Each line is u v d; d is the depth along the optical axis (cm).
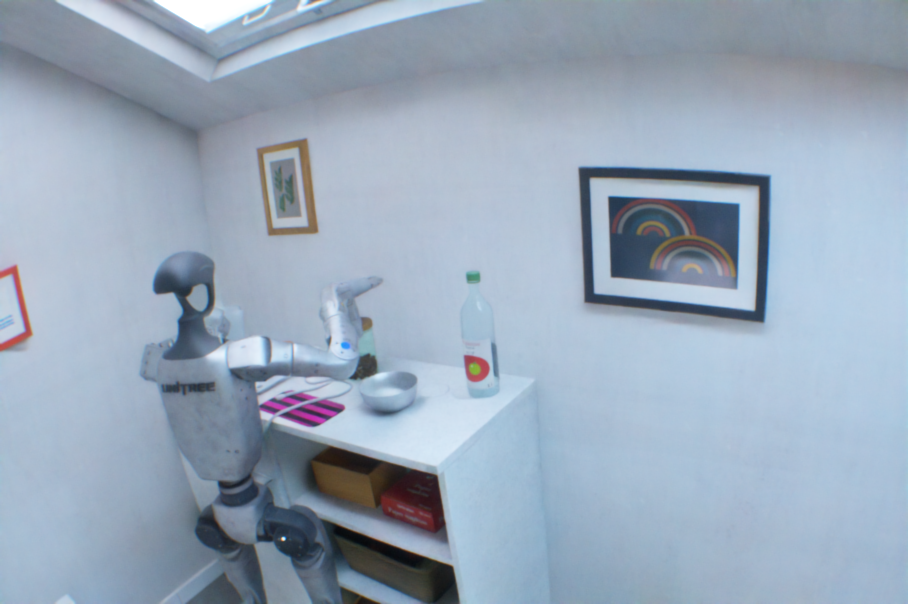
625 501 156.2
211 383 107.8
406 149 142.7
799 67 97.1
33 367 134.2
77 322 147.4
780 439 130.3
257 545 171.3
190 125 169.0
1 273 117.6
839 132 99.1
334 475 152.3
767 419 130.0
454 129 134.9
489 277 147.3
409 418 137.2
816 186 105.7
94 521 158.7
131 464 172.5
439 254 151.0
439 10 103.9
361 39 116.8
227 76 135.0
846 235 106.7
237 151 169.2
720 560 150.4
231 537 126.7
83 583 153.7
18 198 119.0
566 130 123.7
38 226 127.9
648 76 111.2
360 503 152.5
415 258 154.8
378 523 145.1
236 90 143.7
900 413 114.7
